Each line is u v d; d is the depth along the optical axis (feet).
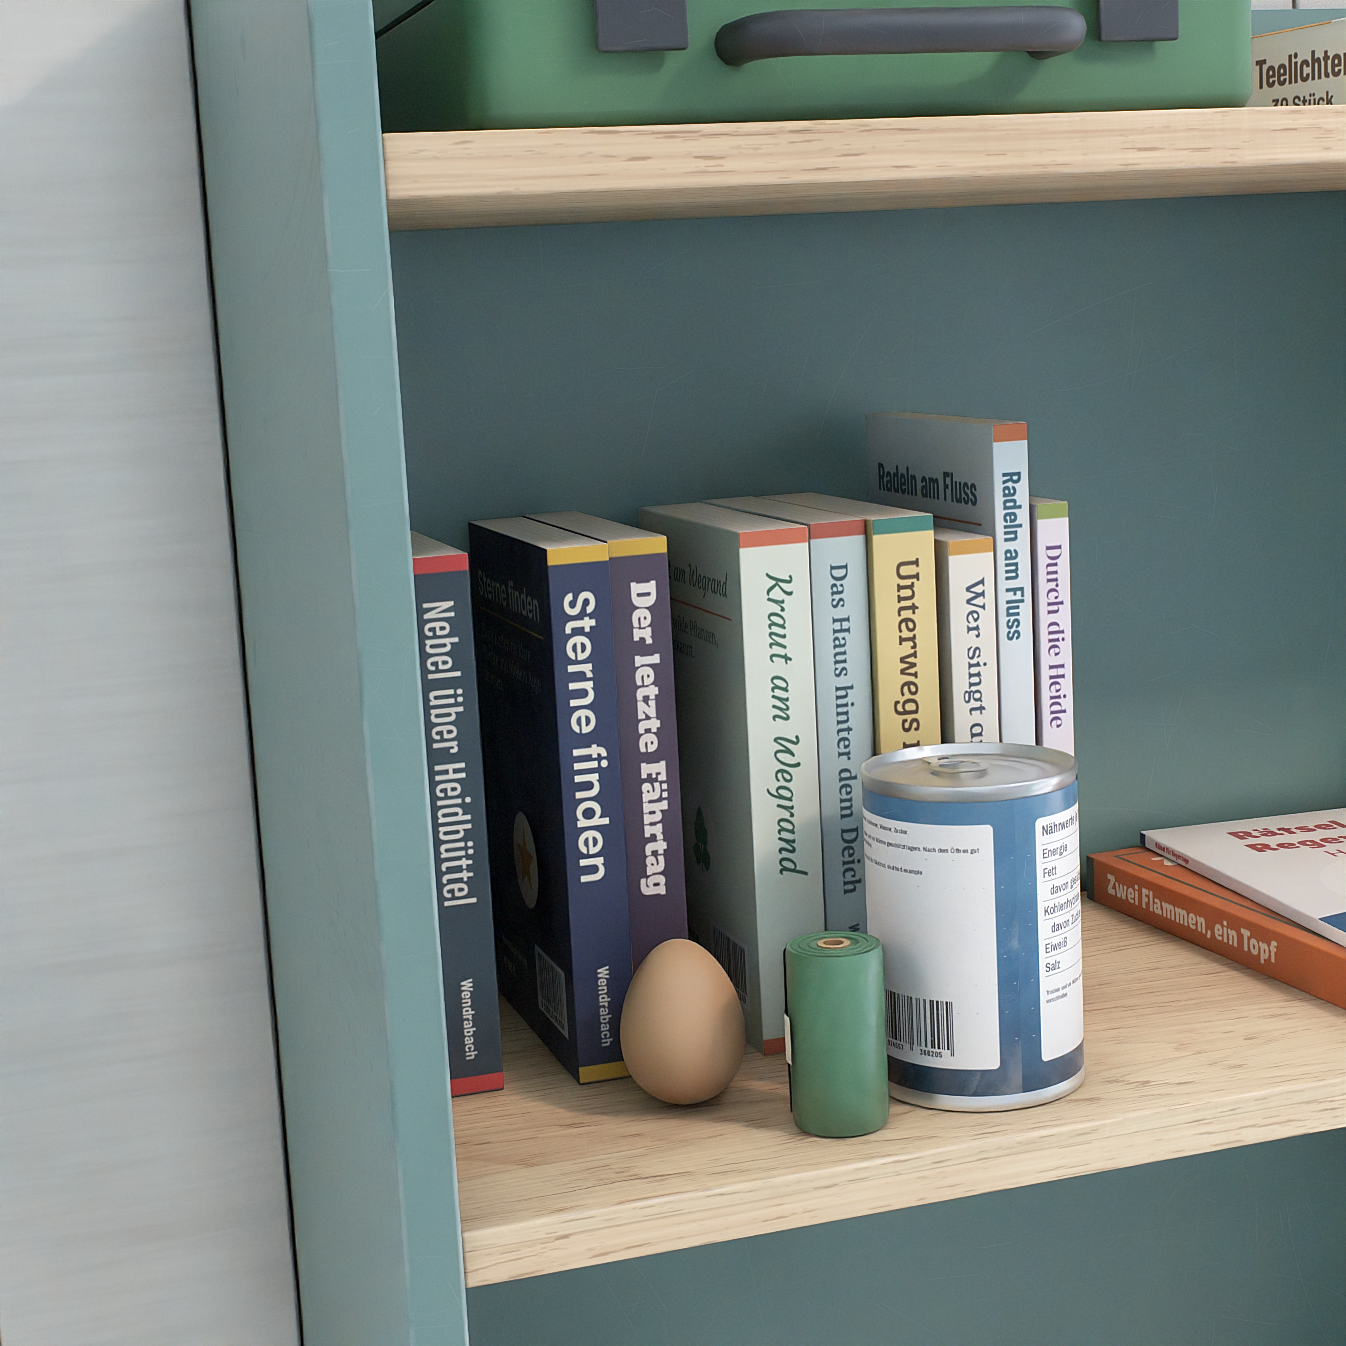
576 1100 2.572
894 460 2.978
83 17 2.777
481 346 2.946
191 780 2.949
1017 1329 3.407
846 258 3.082
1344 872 3.035
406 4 2.380
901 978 2.482
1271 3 3.268
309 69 2.021
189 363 2.874
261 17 2.259
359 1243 2.476
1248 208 3.259
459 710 2.538
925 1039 2.473
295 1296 3.094
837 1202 2.343
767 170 2.163
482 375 2.951
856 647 2.675
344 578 2.119
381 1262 2.334
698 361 3.039
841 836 2.704
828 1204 2.340
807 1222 2.335
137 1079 2.983
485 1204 2.289
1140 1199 3.441
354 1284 2.548
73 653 2.880
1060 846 2.455
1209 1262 3.496
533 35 2.145
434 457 2.947
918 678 2.691
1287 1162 3.514
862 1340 3.328
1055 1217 3.399
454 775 2.547
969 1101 2.466
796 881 2.665
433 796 2.543
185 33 2.816
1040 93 2.312
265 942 3.011
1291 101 2.700
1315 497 3.361
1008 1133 2.404
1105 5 2.291
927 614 2.683
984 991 2.442
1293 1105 2.499
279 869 2.823
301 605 2.407
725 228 3.024
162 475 2.883
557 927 2.643
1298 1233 3.539
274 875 2.879
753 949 2.680
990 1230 3.368
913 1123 2.447
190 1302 3.048
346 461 2.067
